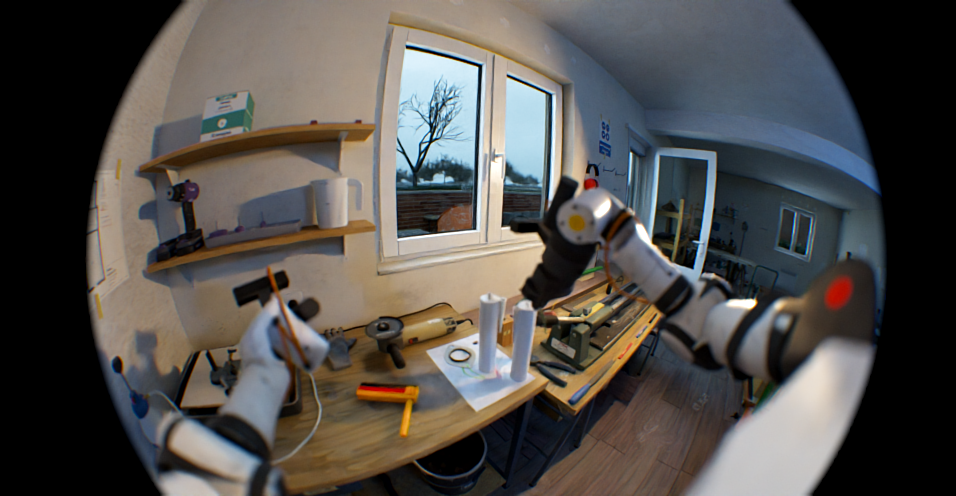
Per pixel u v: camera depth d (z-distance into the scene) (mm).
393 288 944
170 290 333
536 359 851
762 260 3244
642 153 2433
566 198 382
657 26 706
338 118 640
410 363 698
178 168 289
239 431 106
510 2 825
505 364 719
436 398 572
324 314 784
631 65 1268
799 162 1105
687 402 1263
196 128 299
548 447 1147
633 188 2815
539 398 1258
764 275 3213
